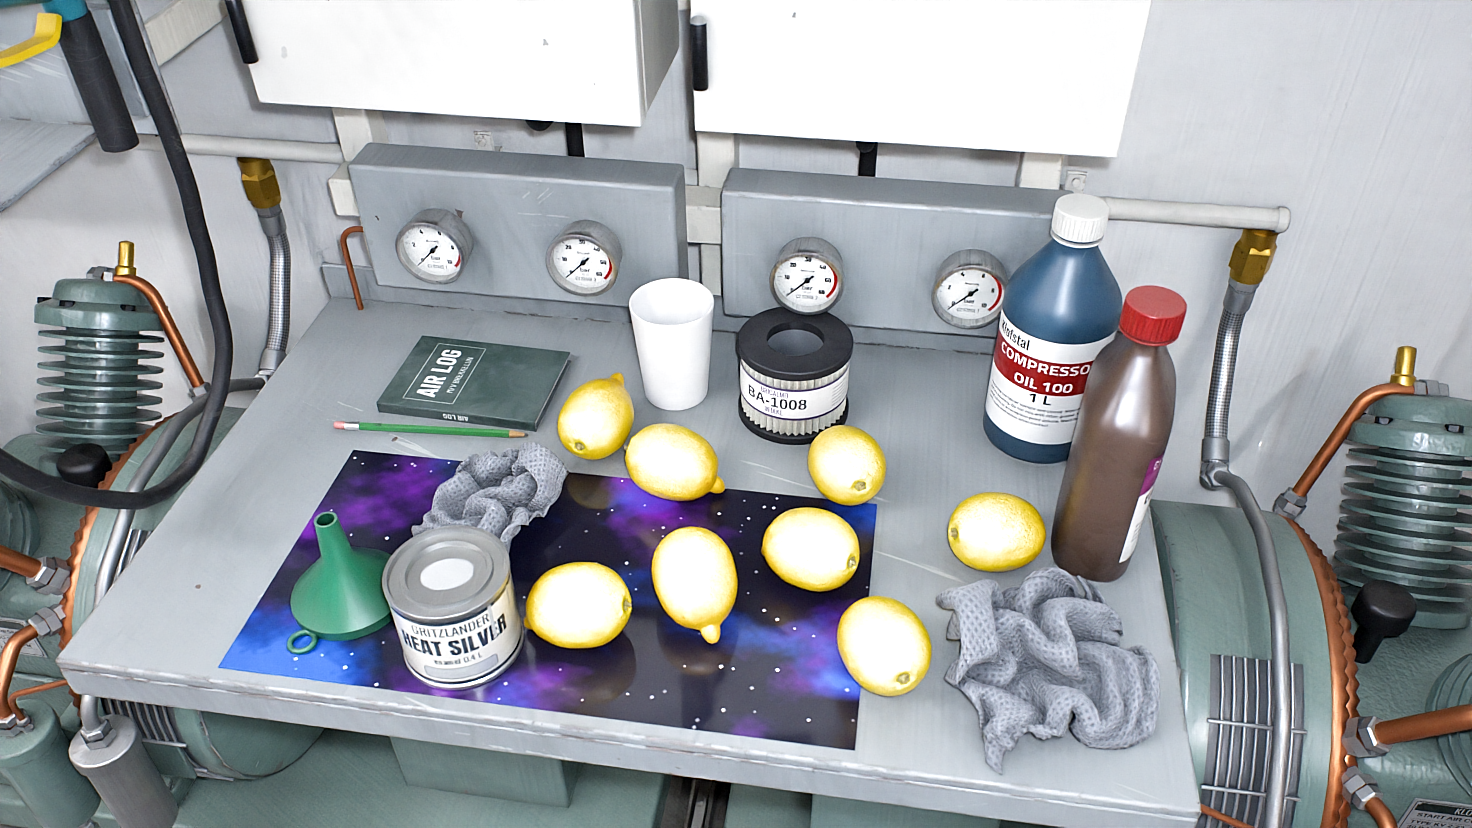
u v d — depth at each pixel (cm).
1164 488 136.7
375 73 84.1
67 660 82.1
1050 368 90.3
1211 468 115.9
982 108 78.6
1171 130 108.4
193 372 129.1
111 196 133.2
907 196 96.6
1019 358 91.5
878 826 124.1
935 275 99.4
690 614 80.6
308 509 93.7
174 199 132.0
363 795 133.8
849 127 81.0
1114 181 112.6
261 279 137.7
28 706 109.7
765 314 100.8
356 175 102.1
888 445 99.3
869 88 78.9
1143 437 77.3
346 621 82.6
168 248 136.9
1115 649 78.6
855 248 98.9
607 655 82.0
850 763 75.2
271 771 123.8
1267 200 111.4
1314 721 95.1
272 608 85.5
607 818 131.3
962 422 101.6
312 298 138.4
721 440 100.0
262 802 133.2
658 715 78.0
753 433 100.7
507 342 111.3
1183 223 109.7
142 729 112.3
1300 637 97.5
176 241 136.0
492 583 77.5
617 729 77.3
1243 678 96.7
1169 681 80.0
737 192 97.4
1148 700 76.4
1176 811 72.6
